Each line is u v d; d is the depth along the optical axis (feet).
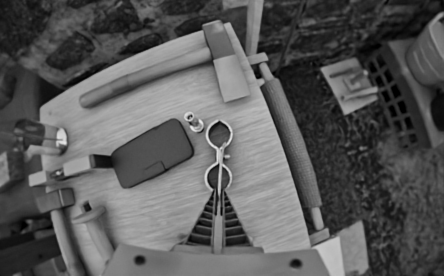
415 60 1.653
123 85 1.065
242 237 0.398
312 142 2.636
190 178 1.030
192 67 1.139
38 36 0.942
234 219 0.458
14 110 1.569
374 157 2.467
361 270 2.168
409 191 2.256
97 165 0.911
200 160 1.040
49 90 1.829
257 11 1.269
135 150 1.020
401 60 1.887
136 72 1.059
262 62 1.269
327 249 1.190
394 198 2.270
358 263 2.203
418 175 2.237
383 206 2.314
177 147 0.992
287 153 1.181
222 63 0.987
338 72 2.713
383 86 2.393
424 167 2.258
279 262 0.257
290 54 2.540
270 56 2.422
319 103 2.660
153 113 1.115
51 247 1.212
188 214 0.998
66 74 1.487
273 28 1.785
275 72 2.867
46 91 1.780
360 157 2.500
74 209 1.072
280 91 1.192
